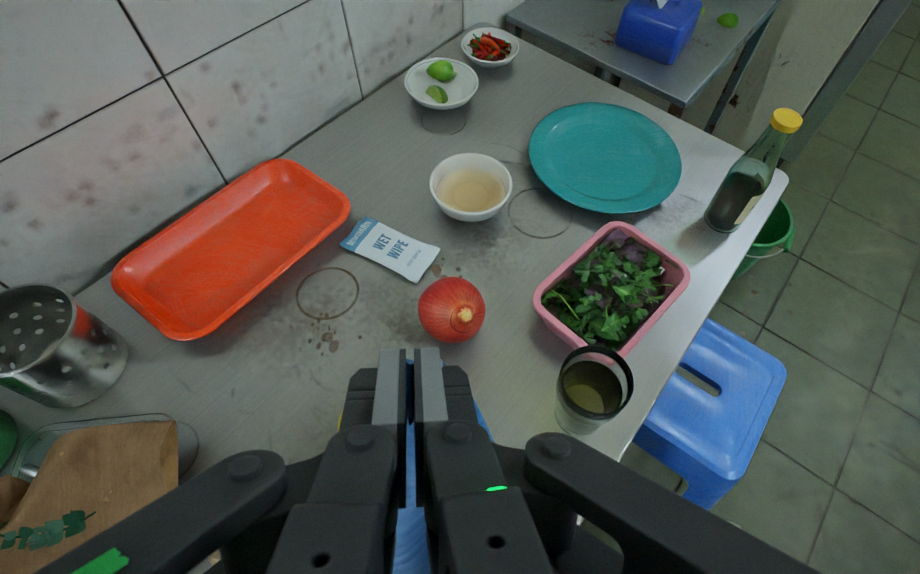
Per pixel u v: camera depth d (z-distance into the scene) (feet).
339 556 0.206
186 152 1.958
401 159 2.249
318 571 0.198
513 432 1.650
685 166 2.343
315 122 2.403
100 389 1.604
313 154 2.230
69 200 1.711
